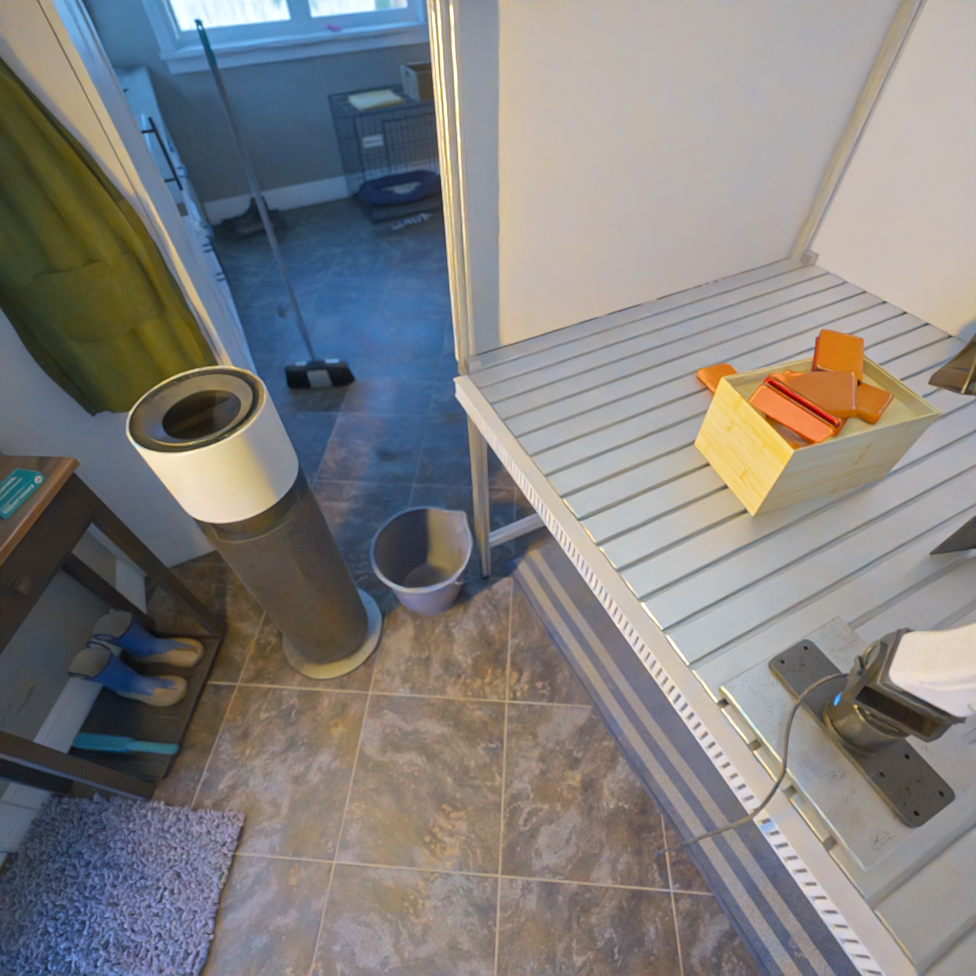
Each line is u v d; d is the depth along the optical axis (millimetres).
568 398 1017
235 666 1582
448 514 1613
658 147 954
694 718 633
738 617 699
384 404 2367
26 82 896
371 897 1212
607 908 1189
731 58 897
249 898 1216
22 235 1005
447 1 651
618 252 1084
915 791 543
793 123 1054
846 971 1109
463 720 1464
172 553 1783
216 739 1447
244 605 1716
